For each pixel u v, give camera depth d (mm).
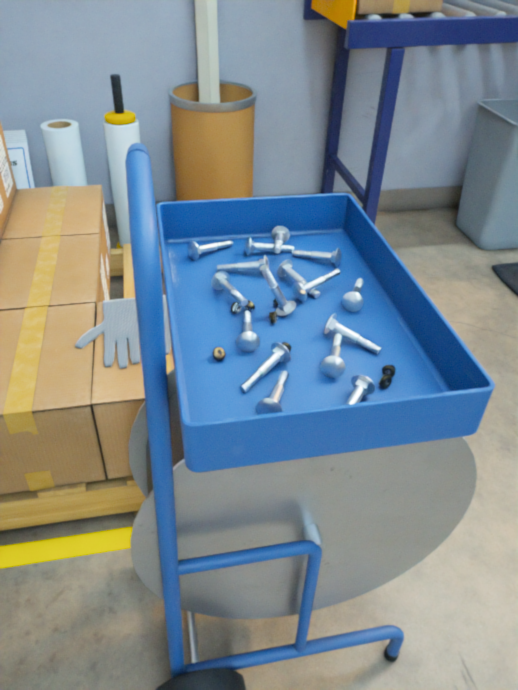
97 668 989
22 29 1816
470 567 1165
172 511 622
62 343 1158
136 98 2011
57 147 1851
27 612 1061
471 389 469
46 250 1449
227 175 1921
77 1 1799
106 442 1093
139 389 1059
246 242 733
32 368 1092
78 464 1113
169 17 1877
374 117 2228
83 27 1846
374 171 1795
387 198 2458
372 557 851
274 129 2178
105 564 1142
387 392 545
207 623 1057
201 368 563
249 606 868
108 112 1853
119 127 1814
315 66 2065
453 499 794
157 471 572
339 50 1985
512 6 1695
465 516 1262
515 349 1747
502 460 1394
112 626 1046
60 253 1441
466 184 2280
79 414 1033
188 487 661
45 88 1934
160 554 673
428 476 746
